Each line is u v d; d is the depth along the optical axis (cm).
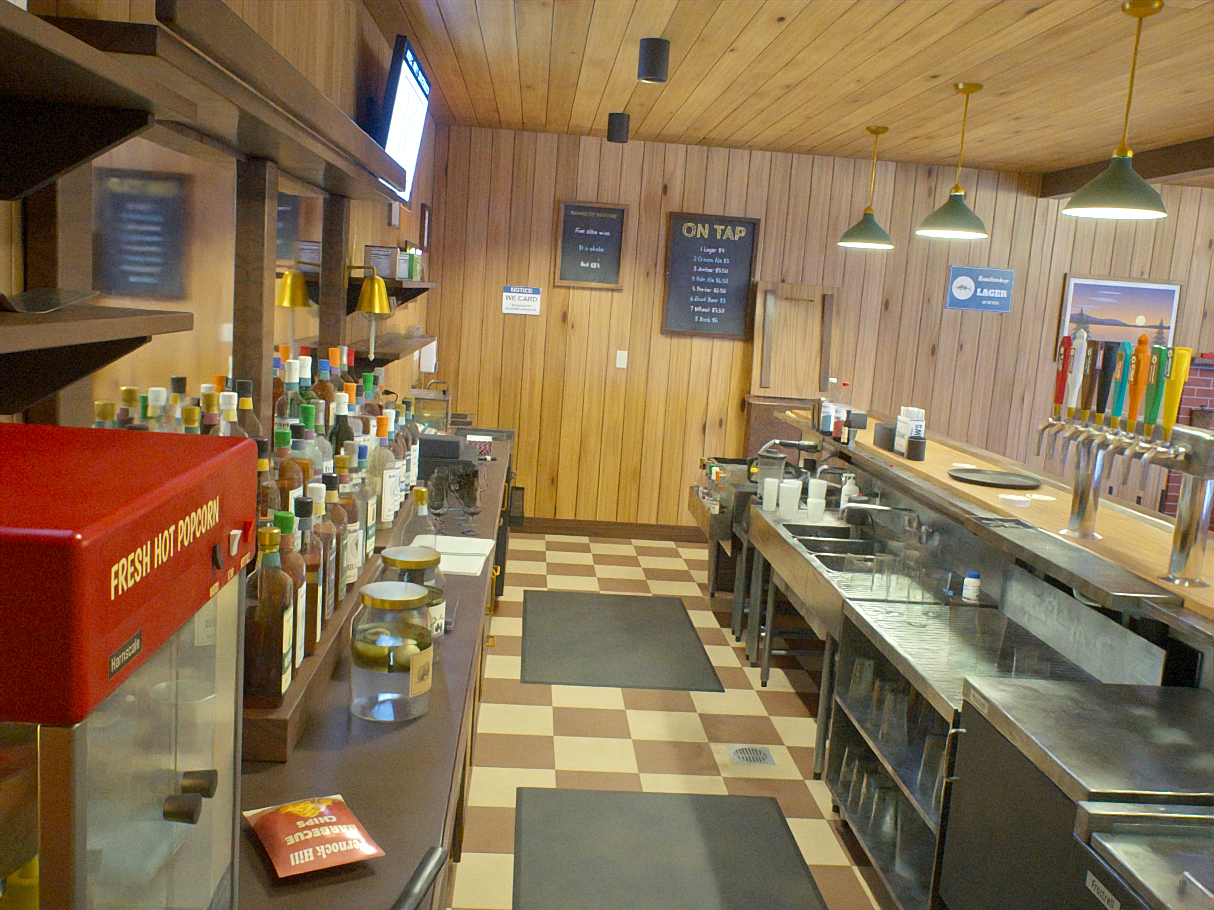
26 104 140.5
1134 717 240.8
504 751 404.6
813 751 425.1
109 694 69.3
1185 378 267.4
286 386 289.7
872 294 756.3
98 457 87.3
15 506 68.5
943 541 422.8
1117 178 345.9
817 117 592.1
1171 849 190.1
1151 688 261.3
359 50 413.8
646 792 378.7
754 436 746.6
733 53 454.4
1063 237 758.8
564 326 746.3
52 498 71.5
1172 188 758.3
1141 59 415.0
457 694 210.6
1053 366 772.2
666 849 340.2
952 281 757.3
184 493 81.7
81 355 145.7
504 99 607.0
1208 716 244.8
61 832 66.6
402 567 219.1
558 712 445.7
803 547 431.5
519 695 461.1
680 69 493.9
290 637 179.9
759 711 462.8
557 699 459.8
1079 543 319.2
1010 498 376.6
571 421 756.5
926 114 559.9
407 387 648.3
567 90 566.2
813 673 516.0
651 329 750.6
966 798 255.6
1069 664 306.7
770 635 488.2
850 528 466.3
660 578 669.7
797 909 311.6
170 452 91.9
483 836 341.2
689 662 516.8
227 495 93.7
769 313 739.2
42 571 63.3
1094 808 196.0
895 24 390.4
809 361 743.3
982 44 409.8
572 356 749.7
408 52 415.7
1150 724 237.2
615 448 761.2
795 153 737.1
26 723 65.0
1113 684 262.2
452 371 746.1
